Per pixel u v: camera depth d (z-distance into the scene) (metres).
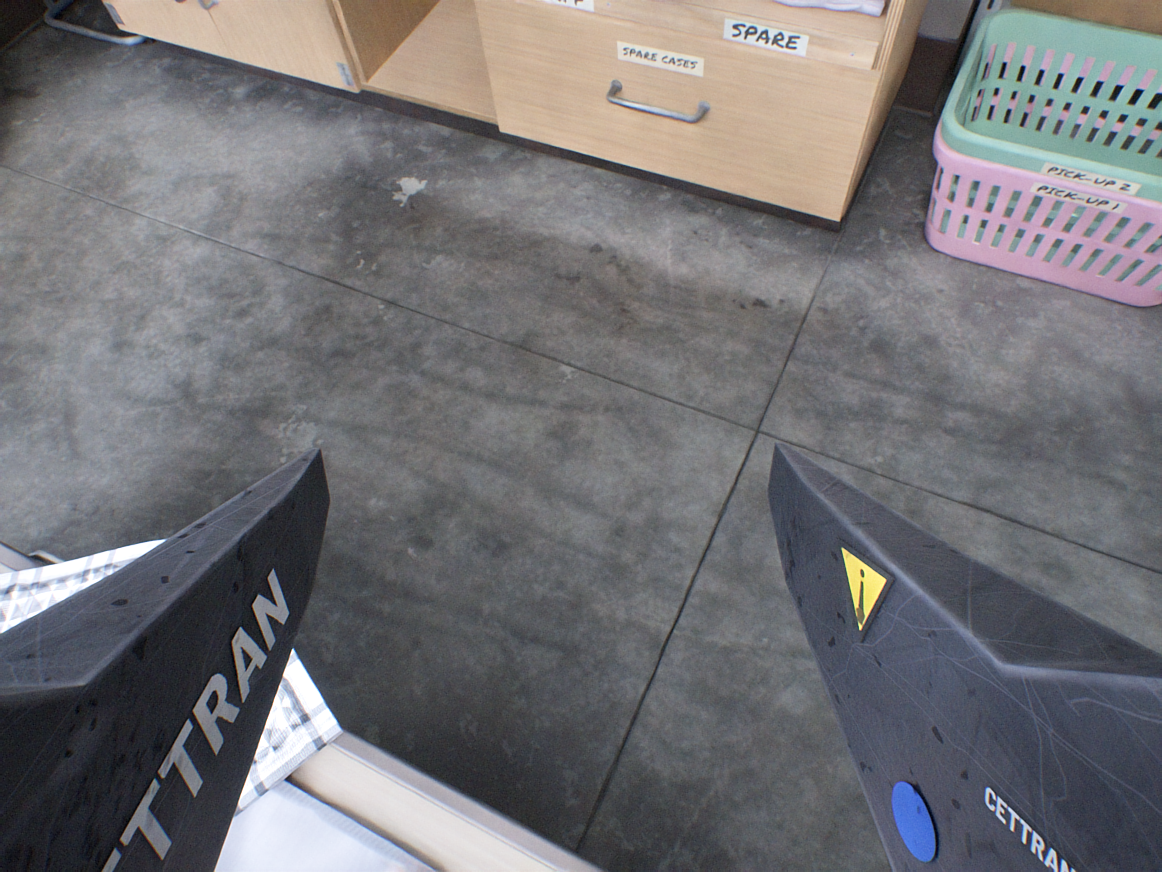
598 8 1.268
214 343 1.493
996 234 1.361
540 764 1.075
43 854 0.067
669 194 1.591
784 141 1.306
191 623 0.087
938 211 1.381
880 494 1.231
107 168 1.771
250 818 0.208
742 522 1.226
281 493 0.108
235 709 0.097
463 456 1.326
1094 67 1.354
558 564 1.216
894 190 1.547
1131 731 0.060
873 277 1.444
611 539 1.230
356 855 0.202
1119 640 0.077
